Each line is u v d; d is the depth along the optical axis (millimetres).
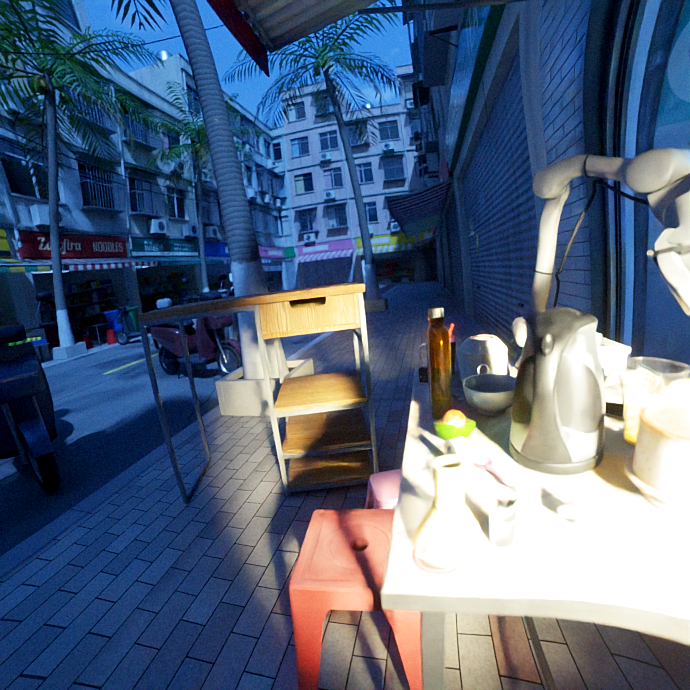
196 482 1860
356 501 1621
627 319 1374
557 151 1527
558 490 407
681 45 1324
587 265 1399
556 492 404
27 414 1891
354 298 1548
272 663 850
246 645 907
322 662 843
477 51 2450
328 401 1639
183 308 1503
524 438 460
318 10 1631
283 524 1496
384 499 1283
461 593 288
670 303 1529
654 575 271
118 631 969
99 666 882
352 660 842
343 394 1713
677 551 290
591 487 397
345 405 1640
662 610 246
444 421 575
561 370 416
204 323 3961
